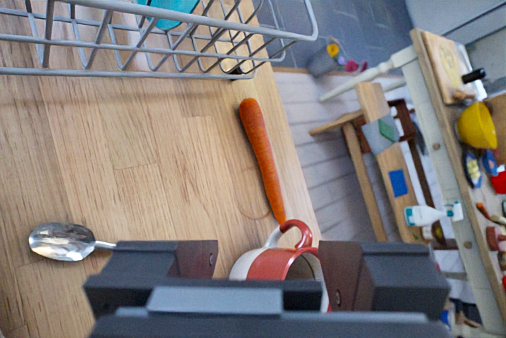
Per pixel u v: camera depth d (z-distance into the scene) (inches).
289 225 12.19
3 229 8.22
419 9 145.75
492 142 57.49
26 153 8.92
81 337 8.78
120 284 3.54
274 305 3.22
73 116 9.95
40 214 8.80
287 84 73.93
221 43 14.98
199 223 12.02
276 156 15.67
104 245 9.39
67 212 9.24
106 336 2.94
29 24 9.73
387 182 60.83
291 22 81.26
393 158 63.66
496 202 65.70
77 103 10.12
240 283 3.52
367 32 112.15
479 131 52.84
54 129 9.51
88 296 3.61
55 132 9.51
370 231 83.00
